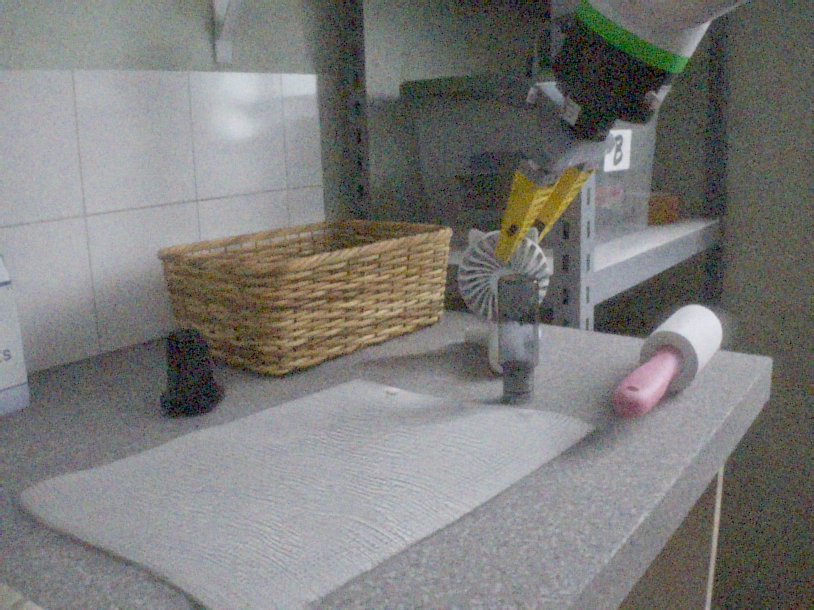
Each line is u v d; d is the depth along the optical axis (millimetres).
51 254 732
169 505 450
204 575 367
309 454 518
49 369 742
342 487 458
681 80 1375
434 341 791
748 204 1334
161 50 816
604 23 556
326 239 964
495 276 724
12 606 343
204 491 468
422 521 414
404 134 1177
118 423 589
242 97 908
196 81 852
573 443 516
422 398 622
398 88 1154
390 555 384
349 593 356
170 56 826
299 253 927
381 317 777
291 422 579
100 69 753
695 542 741
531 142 608
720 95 1307
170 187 839
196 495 453
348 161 1081
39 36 701
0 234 687
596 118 615
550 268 909
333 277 703
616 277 941
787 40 1234
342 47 1047
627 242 1088
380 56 1113
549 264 936
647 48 549
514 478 466
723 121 1280
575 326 864
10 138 685
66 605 346
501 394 623
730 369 654
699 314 652
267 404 622
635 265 991
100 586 363
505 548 390
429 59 1210
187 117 847
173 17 823
